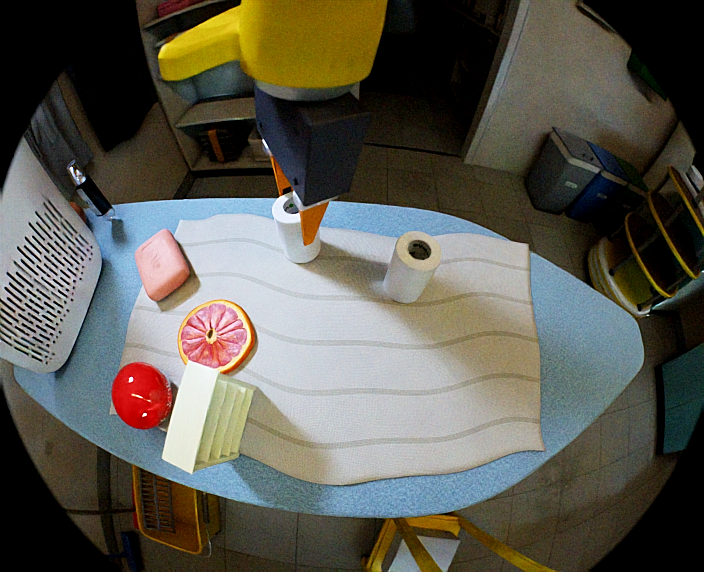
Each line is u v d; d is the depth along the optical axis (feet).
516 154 5.318
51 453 1.530
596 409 0.827
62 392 0.733
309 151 0.446
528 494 2.881
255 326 0.944
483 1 4.029
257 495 0.695
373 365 0.904
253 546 2.504
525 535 2.555
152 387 0.677
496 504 2.853
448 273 1.073
